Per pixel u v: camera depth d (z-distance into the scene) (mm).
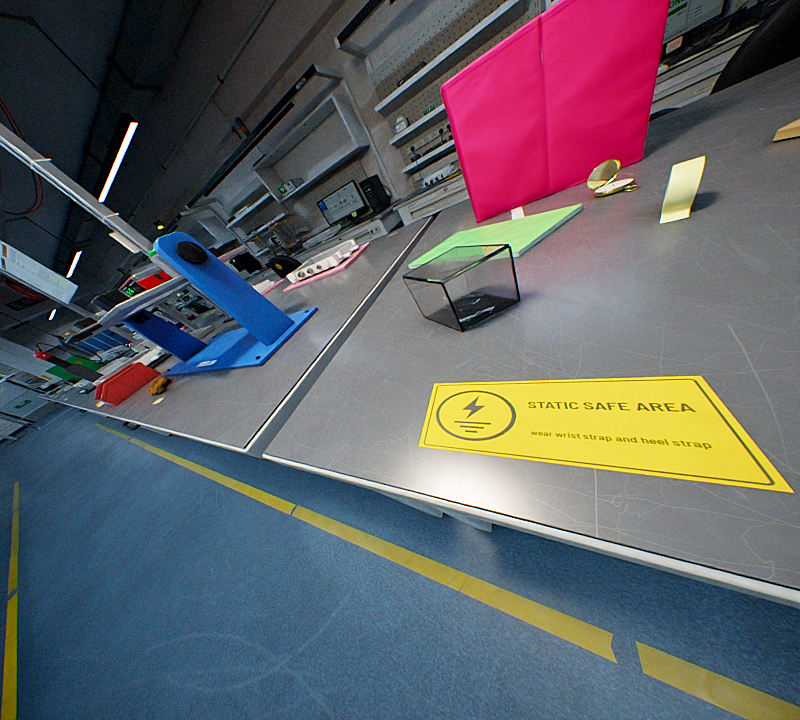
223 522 1191
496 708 500
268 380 390
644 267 222
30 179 2884
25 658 1076
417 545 775
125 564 1255
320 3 1746
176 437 2185
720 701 415
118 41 2013
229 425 330
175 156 2972
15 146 649
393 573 746
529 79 387
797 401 112
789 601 82
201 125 2611
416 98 2057
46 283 1348
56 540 1716
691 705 423
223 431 324
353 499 991
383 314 397
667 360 151
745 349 137
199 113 2487
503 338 230
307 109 2354
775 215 203
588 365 171
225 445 300
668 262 214
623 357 165
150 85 2291
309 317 562
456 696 531
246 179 3093
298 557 906
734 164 292
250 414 328
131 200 3735
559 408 156
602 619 527
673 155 390
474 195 530
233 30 1973
